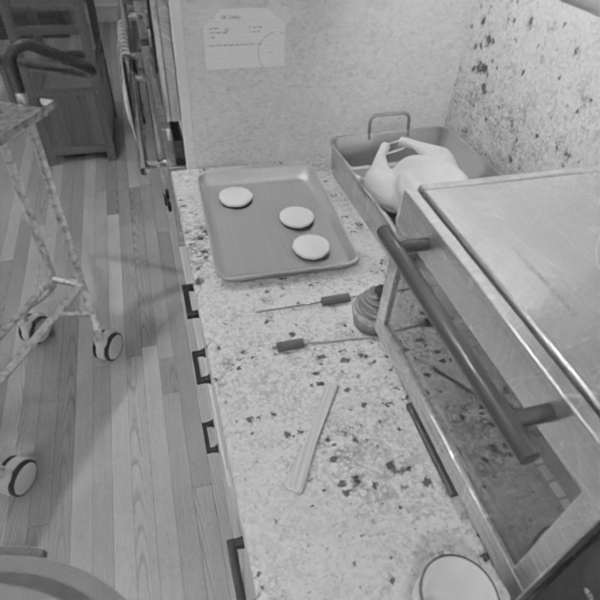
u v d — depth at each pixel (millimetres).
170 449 1616
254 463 595
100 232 2430
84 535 1414
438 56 1067
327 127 1108
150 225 2487
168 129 1133
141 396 1758
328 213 963
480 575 457
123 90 1926
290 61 992
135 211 2569
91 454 1592
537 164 912
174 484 1532
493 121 1010
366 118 1119
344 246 892
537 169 914
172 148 1164
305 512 555
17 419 1672
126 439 1635
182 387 1792
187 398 1759
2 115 1260
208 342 729
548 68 853
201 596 1315
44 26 2411
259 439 618
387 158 1119
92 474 1544
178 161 1096
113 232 2434
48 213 2525
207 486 1532
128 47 1772
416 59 1059
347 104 1085
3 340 1916
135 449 1611
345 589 501
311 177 1052
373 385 684
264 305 788
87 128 2781
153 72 1500
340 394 671
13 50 1249
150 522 1447
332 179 1075
